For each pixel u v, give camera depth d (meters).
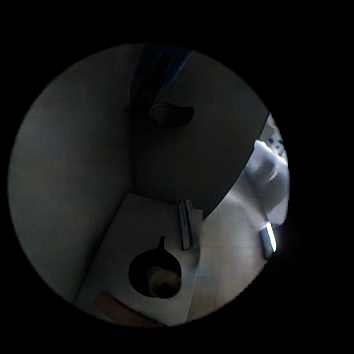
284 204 0.497
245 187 1.331
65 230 0.125
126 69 0.137
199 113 0.195
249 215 0.901
